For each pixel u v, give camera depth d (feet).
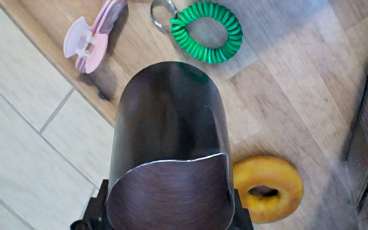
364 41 0.835
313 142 1.091
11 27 0.954
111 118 1.141
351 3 0.783
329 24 0.836
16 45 0.946
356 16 0.800
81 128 1.032
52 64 1.045
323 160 1.129
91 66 0.912
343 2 0.788
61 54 1.074
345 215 1.286
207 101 0.676
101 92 1.157
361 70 0.890
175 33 0.916
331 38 0.859
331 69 0.915
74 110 1.040
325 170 1.156
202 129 0.573
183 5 0.906
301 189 1.125
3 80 0.857
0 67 0.864
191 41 0.941
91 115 1.092
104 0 0.880
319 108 1.005
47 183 0.843
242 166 1.140
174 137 0.544
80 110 1.061
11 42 0.933
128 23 0.977
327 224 1.344
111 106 1.168
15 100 0.867
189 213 0.726
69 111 1.021
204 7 0.854
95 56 0.890
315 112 1.018
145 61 1.047
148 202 0.747
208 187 0.763
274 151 1.154
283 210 1.178
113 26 0.994
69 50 0.898
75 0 0.963
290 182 1.097
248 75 0.996
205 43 0.964
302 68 0.938
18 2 0.999
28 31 0.990
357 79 0.911
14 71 0.903
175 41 0.981
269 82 0.993
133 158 0.528
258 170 1.102
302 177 1.201
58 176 0.883
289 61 0.935
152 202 0.753
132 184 0.757
